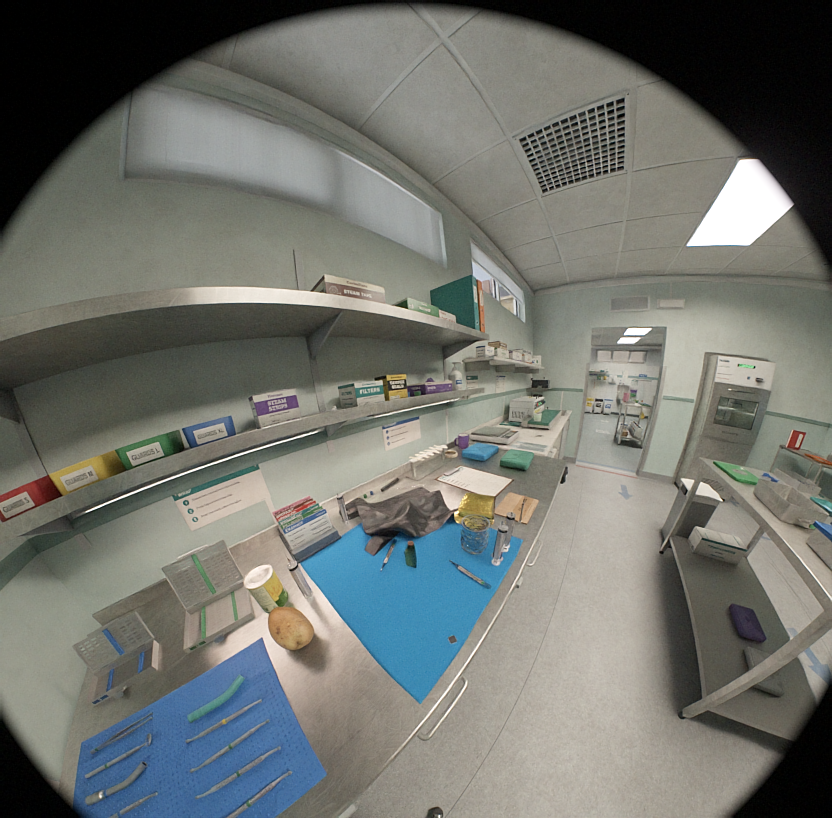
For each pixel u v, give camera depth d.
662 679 0.543
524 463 0.998
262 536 0.670
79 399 0.269
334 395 0.839
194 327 0.357
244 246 0.447
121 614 0.346
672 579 0.981
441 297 1.039
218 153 0.259
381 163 0.610
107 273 0.228
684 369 1.549
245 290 0.323
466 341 1.141
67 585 0.264
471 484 0.930
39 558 0.208
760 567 0.688
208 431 0.400
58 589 0.234
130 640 0.267
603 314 1.990
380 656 0.336
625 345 5.513
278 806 0.118
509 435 1.506
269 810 0.112
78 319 0.139
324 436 0.843
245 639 0.358
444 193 0.908
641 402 3.372
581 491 2.257
